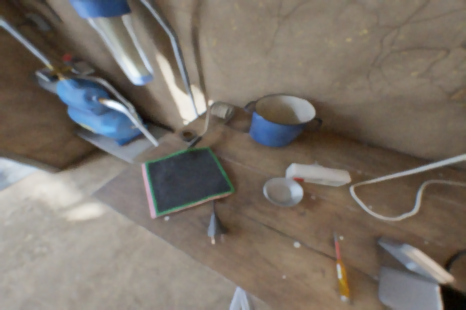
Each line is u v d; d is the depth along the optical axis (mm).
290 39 362
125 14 412
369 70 346
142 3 446
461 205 376
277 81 467
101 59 794
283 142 456
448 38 262
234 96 600
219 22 399
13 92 861
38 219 1055
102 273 881
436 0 236
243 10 355
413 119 391
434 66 296
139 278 868
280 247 321
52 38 831
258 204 375
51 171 1226
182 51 527
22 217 1063
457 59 277
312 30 331
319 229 342
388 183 410
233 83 548
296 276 292
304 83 436
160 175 409
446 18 246
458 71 288
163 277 871
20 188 1191
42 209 1095
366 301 272
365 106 415
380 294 274
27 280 861
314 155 465
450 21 247
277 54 402
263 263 304
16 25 678
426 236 334
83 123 953
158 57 601
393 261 307
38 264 905
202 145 487
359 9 277
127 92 991
